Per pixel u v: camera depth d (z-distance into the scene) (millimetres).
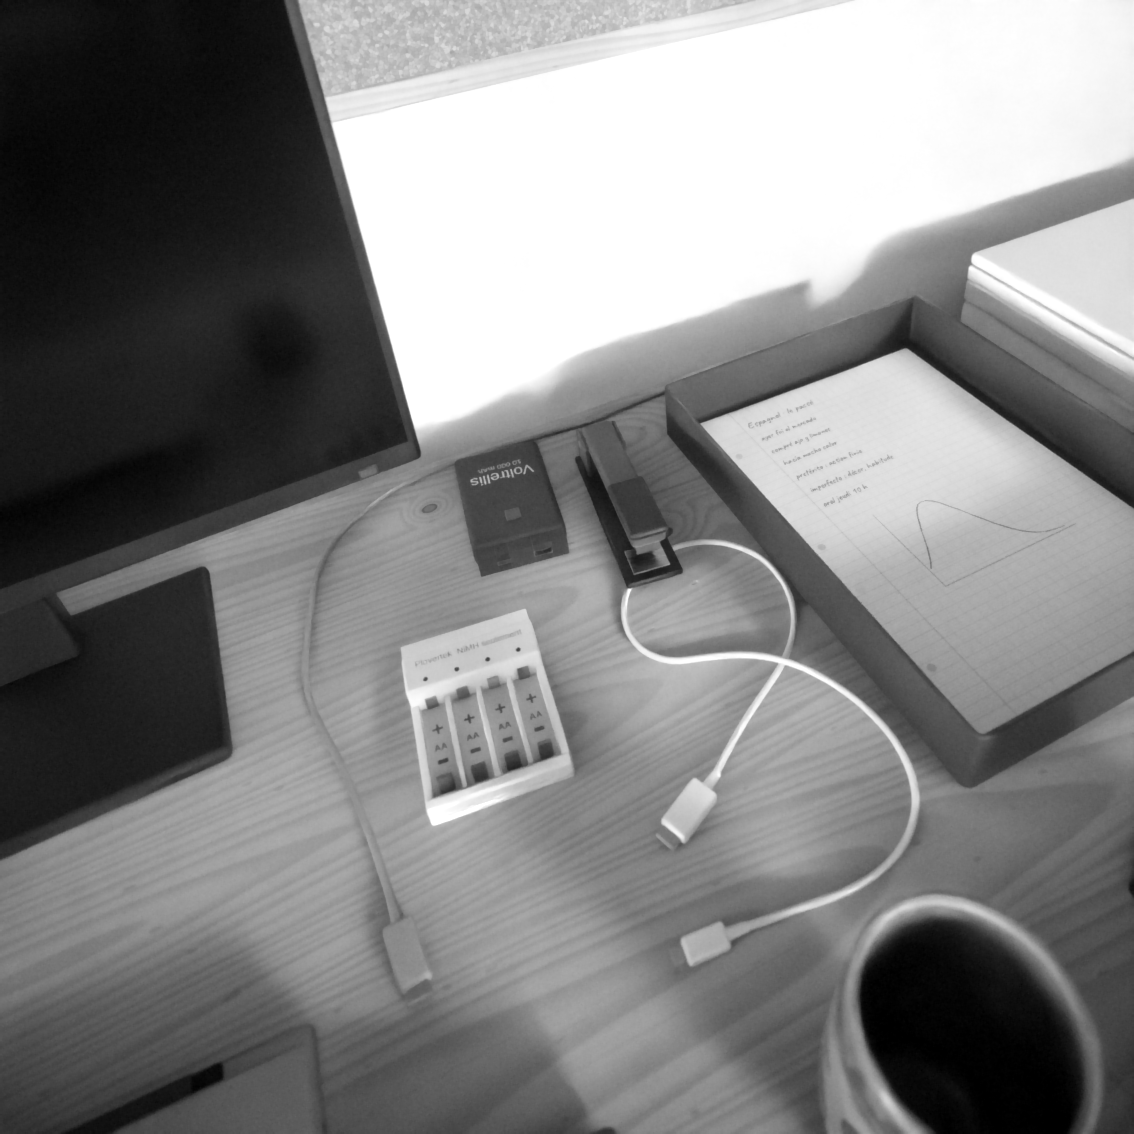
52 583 489
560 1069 379
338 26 550
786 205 788
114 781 498
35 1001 421
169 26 379
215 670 553
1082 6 806
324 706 537
